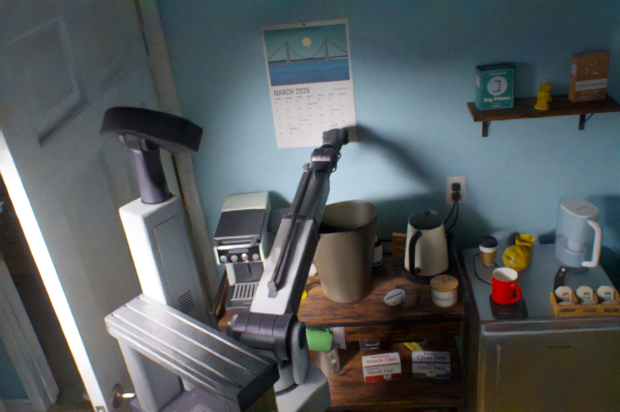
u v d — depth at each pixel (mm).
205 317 1489
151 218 1288
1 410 2541
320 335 2089
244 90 2114
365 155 2211
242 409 1125
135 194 1906
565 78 2035
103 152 1684
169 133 1209
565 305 1922
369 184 2268
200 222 2369
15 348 2755
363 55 2033
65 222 1452
